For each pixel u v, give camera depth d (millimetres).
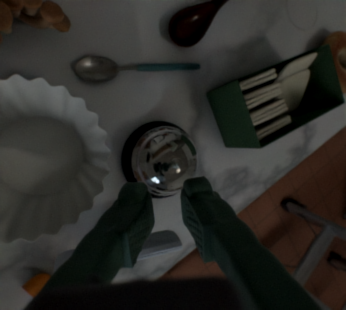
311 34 325
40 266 212
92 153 204
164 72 250
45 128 211
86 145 211
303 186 1558
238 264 80
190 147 215
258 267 77
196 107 264
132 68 229
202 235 102
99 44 227
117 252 101
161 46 249
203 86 267
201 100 267
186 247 263
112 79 232
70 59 218
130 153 228
